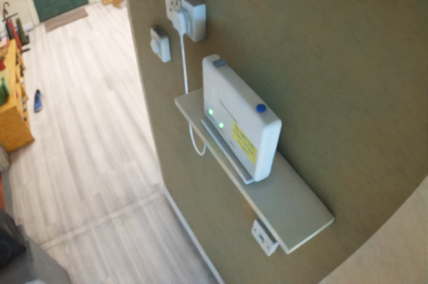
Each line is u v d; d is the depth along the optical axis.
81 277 1.816
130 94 2.945
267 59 0.484
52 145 2.560
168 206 2.172
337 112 0.387
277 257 0.790
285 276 0.789
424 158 0.273
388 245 0.371
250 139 0.465
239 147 0.516
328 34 0.341
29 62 3.482
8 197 2.202
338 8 0.306
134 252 1.948
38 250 1.466
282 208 0.496
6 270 1.188
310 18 0.356
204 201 1.274
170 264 1.895
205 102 0.584
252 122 0.437
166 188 2.118
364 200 0.397
